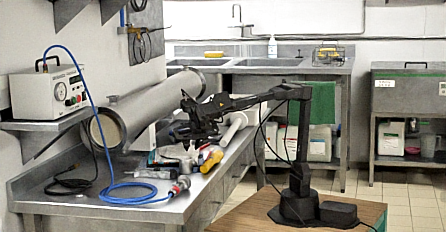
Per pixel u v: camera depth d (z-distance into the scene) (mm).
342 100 4223
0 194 1884
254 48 4917
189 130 1961
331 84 4121
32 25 2031
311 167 4396
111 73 2641
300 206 1998
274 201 2212
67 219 1960
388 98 4299
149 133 2370
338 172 4848
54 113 1842
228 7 4936
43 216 1981
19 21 1957
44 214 1896
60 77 1871
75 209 1862
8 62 1905
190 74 3061
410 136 4740
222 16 4964
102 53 2550
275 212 2082
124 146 2413
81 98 2007
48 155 2153
